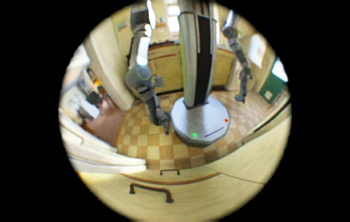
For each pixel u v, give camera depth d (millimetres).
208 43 180
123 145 612
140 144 625
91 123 1064
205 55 238
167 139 647
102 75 443
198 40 169
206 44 186
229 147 457
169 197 55
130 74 130
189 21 87
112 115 1079
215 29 103
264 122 177
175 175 247
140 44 116
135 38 100
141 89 178
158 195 69
